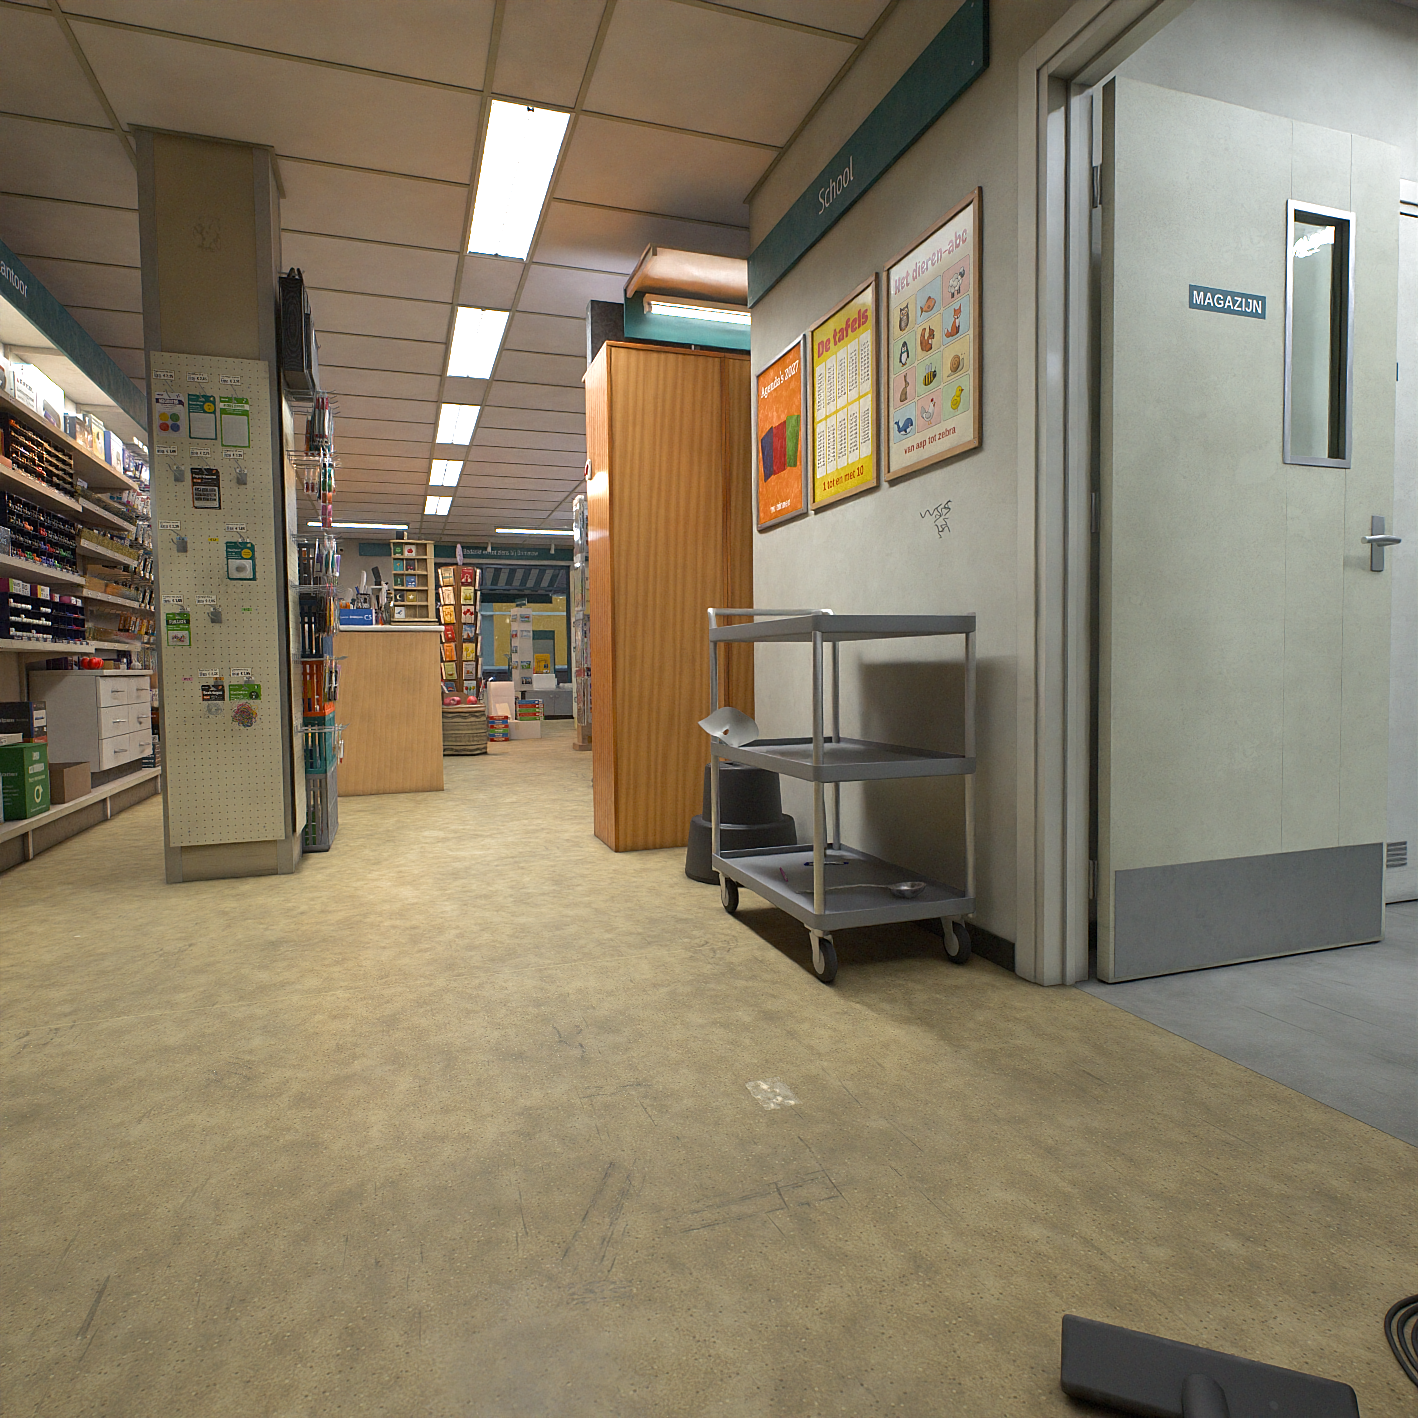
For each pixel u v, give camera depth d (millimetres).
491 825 4344
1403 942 2377
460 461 8166
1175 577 2104
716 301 4077
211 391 3208
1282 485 2201
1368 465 2294
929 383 2463
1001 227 2167
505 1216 1241
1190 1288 1081
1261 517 2183
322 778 3742
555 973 2226
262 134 3170
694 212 3755
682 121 3127
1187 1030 1831
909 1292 1081
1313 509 2238
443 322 4909
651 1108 1539
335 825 4137
